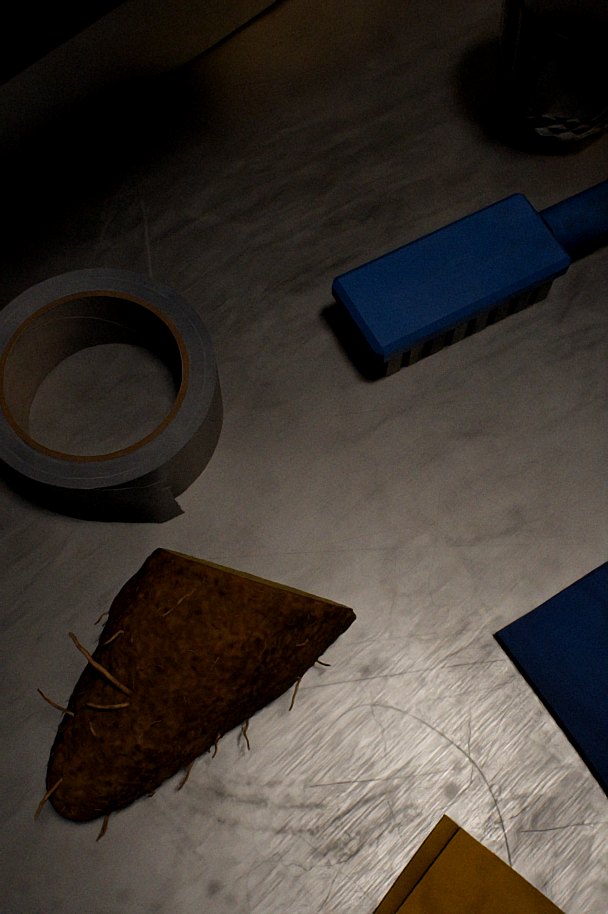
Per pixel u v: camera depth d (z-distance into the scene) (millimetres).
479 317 490
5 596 453
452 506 471
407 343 465
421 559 461
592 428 486
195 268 518
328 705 436
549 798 422
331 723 433
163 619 379
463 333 497
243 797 422
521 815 420
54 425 485
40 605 452
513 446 482
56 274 517
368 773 426
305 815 419
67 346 491
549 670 436
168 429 436
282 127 553
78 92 519
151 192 536
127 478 427
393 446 482
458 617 451
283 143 548
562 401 491
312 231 527
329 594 454
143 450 432
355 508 470
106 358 499
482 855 407
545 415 488
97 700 385
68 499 441
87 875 410
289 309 510
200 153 546
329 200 535
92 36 498
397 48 574
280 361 499
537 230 485
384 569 459
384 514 469
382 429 485
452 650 445
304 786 423
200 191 536
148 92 561
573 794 423
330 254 522
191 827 417
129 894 407
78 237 525
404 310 468
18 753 428
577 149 548
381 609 452
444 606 453
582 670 436
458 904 400
